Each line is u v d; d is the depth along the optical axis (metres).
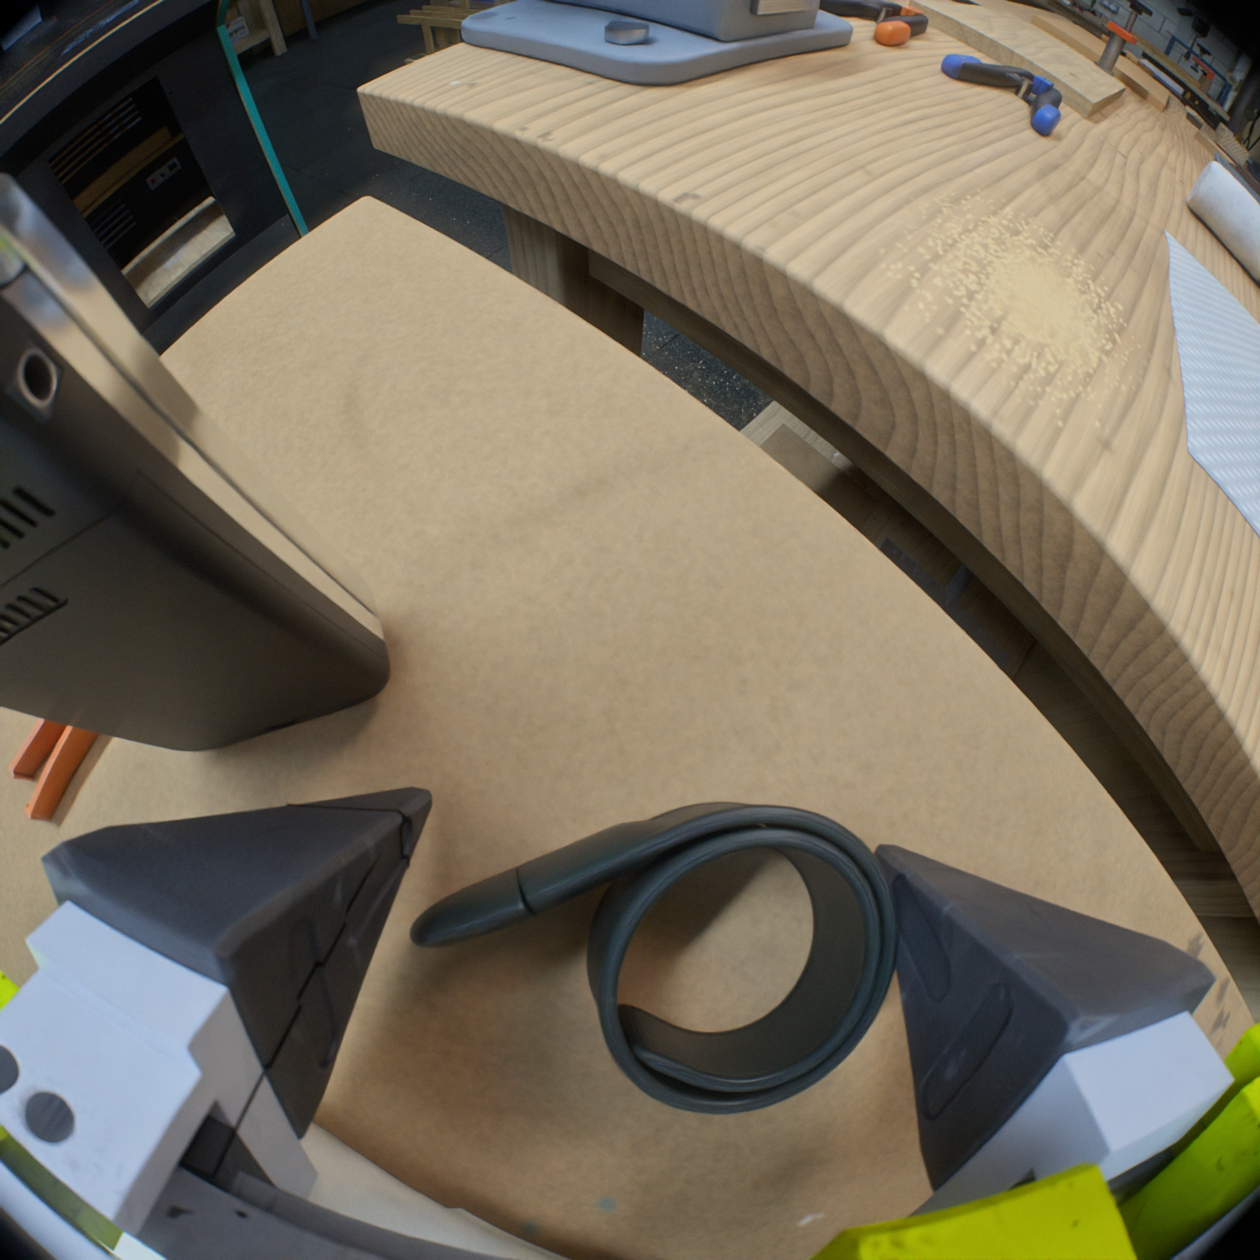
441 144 0.185
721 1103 0.070
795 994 0.093
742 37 0.165
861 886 0.079
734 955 0.098
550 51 0.169
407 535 0.118
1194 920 0.094
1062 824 0.103
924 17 0.209
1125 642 0.133
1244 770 0.110
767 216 0.145
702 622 0.114
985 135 0.176
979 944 0.059
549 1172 0.085
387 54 1.756
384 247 0.141
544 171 0.167
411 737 0.108
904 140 0.165
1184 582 0.118
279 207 1.057
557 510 0.119
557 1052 0.093
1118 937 0.052
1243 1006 0.083
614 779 0.106
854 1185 0.082
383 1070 0.090
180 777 0.104
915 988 0.070
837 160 0.157
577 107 0.163
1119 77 0.302
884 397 0.150
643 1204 0.083
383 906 0.078
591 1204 0.083
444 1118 0.088
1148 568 0.119
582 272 0.294
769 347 0.169
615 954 0.074
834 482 0.852
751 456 0.123
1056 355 0.136
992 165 0.166
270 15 1.616
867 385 0.151
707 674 0.111
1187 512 0.124
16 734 0.104
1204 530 0.123
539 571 0.116
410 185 1.388
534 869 0.080
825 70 0.183
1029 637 0.813
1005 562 0.157
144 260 1.020
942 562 0.842
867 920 0.079
